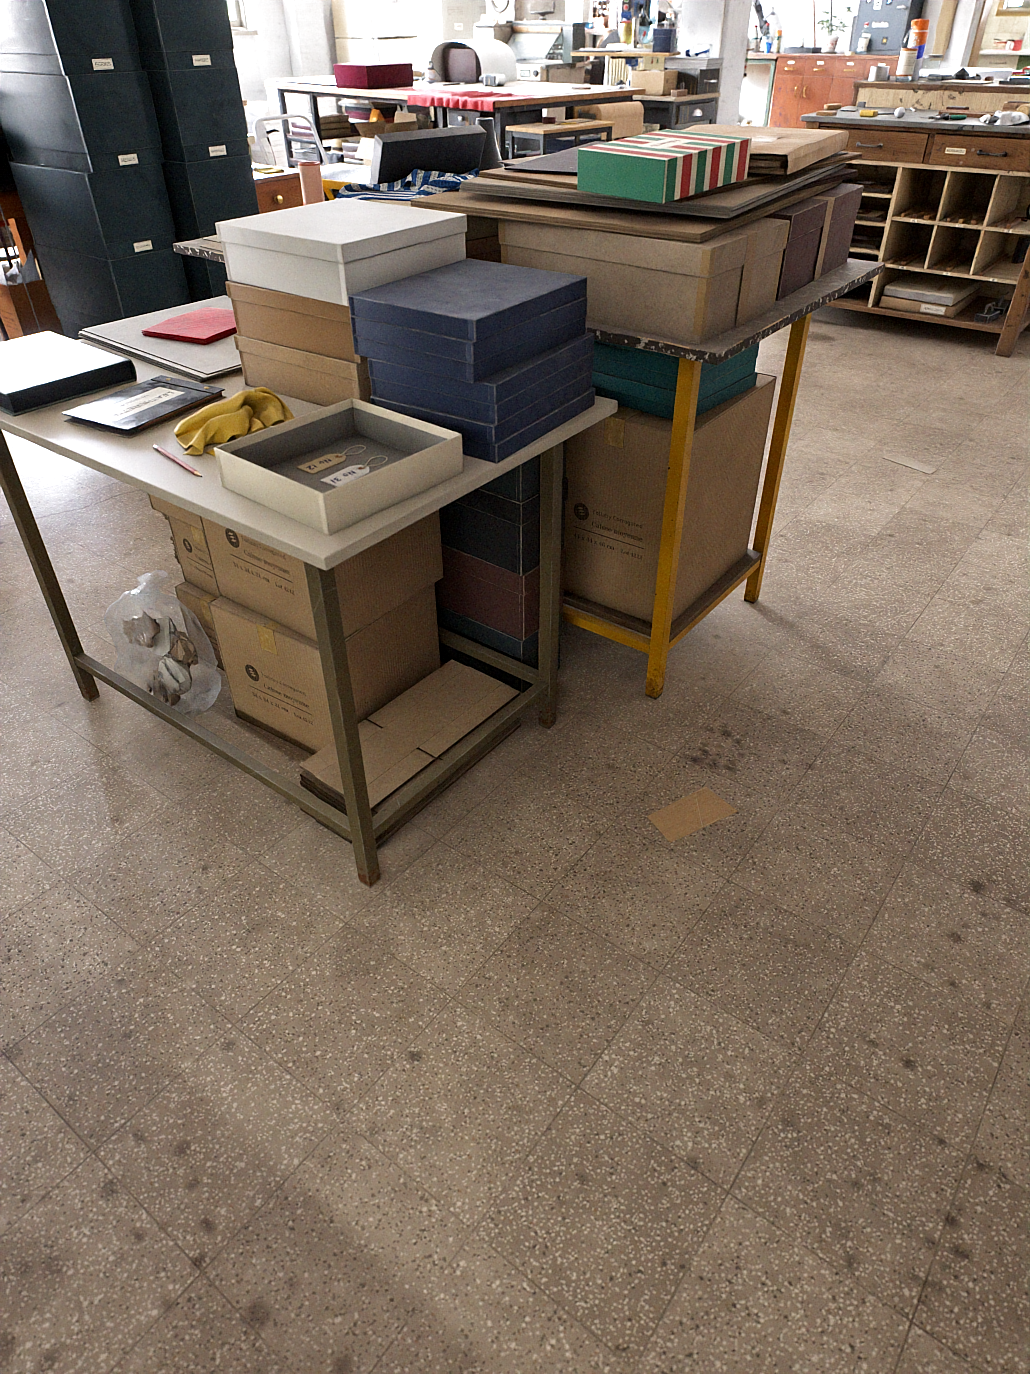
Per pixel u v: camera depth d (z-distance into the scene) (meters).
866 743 1.961
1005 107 3.995
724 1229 1.183
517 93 5.249
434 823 1.778
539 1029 1.417
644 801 1.823
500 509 1.822
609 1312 1.109
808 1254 1.159
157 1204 1.213
